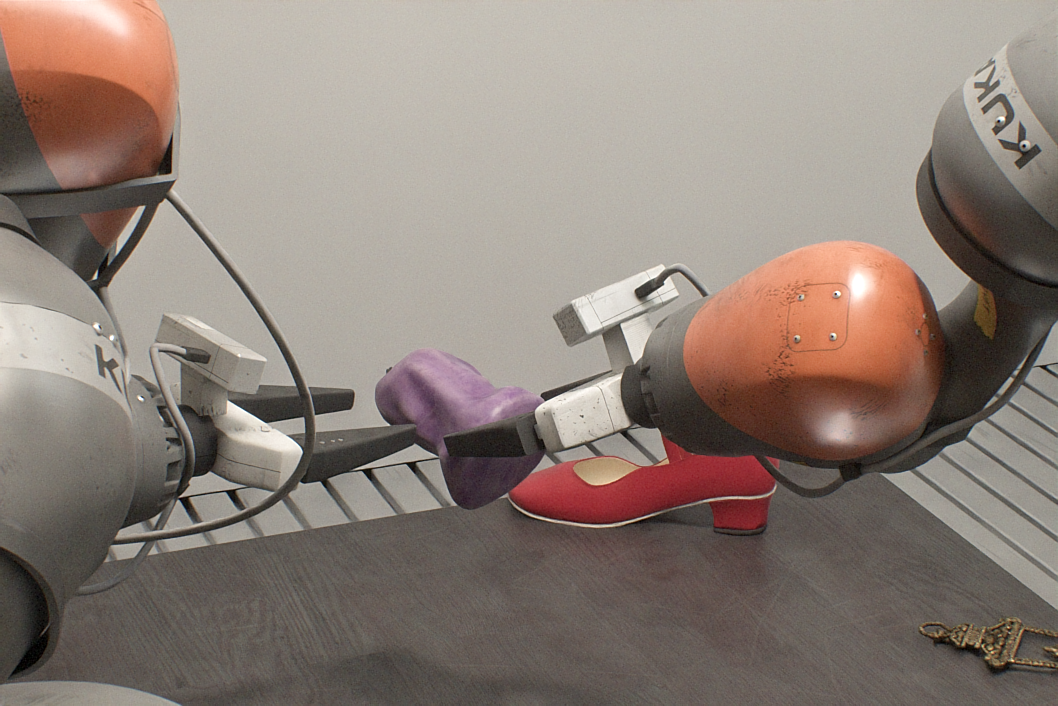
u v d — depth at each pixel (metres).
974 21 2.322
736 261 2.315
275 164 2.098
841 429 1.384
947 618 1.969
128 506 1.013
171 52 1.134
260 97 2.070
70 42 1.080
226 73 2.051
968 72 2.340
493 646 1.916
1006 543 2.124
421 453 2.256
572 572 2.040
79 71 1.081
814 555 2.075
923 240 2.390
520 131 2.177
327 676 1.868
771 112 2.271
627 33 2.184
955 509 2.172
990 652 1.897
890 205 2.360
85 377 0.986
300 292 2.150
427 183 2.160
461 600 1.989
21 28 1.071
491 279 2.219
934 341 1.398
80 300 1.015
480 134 2.163
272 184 2.103
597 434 1.536
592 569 2.045
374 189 2.142
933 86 2.330
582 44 2.170
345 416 2.212
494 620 1.957
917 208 2.374
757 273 1.426
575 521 2.125
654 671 1.881
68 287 1.015
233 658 1.893
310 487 2.201
